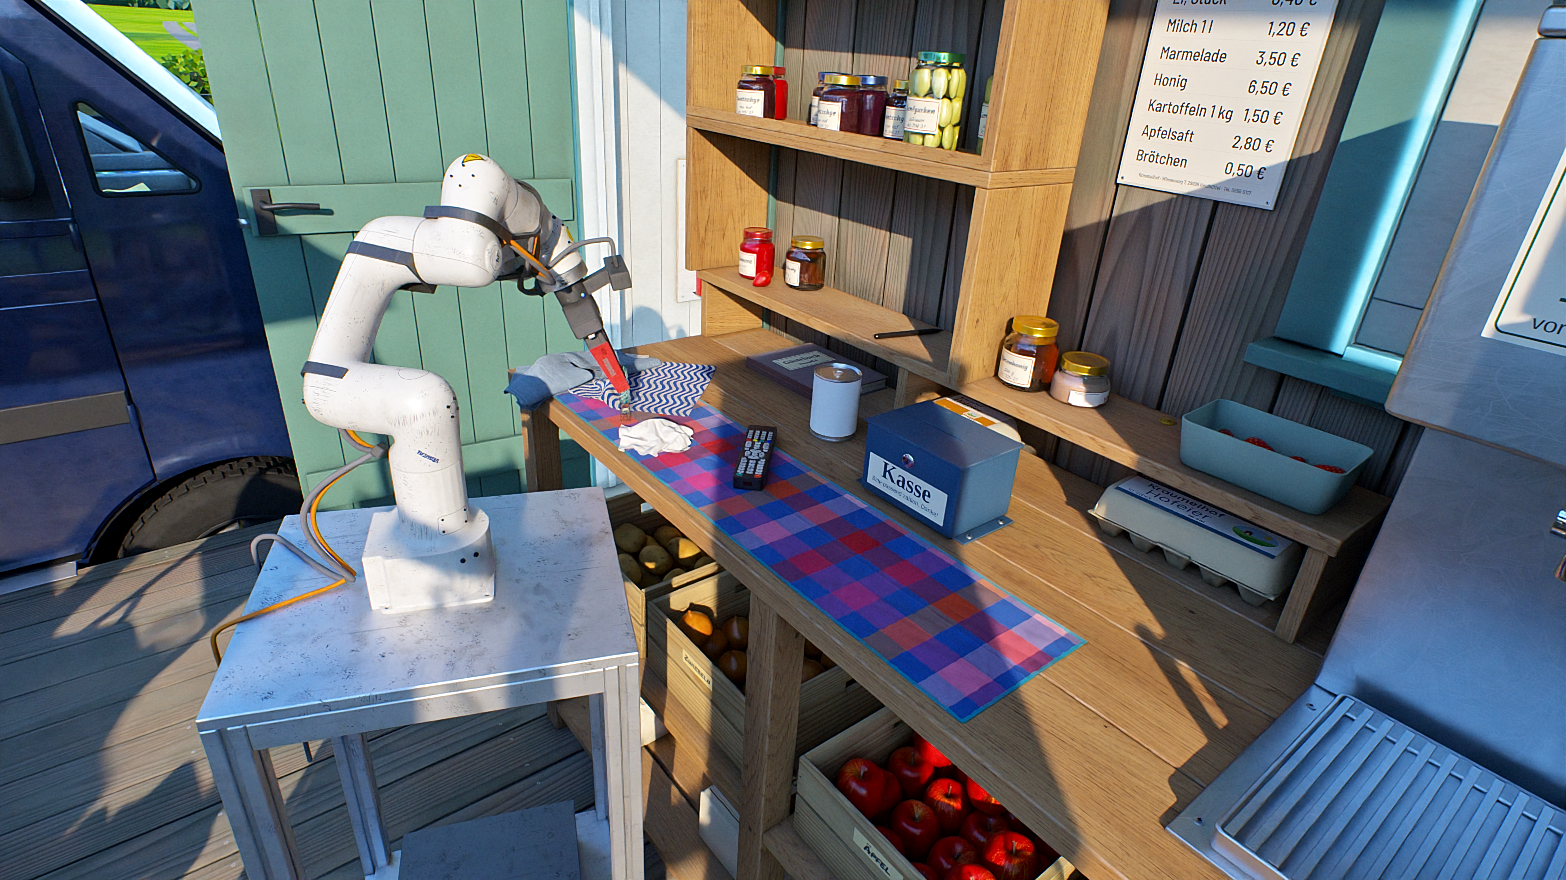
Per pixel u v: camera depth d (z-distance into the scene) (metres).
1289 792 0.749
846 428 1.370
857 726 1.217
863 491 1.228
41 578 2.322
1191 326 1.141
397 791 1.759
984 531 1.140
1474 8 0.827
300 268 2.146
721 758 1.337
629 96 2.599
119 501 2.414
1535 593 0.720
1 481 2.226
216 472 2.622
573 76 2.357
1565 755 0.730
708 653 1.502
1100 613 0.991
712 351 1.736
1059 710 0.838
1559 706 0.725
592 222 2.562
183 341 2.358
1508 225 0.543
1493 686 0.761
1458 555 0.759
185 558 2.449
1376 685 0.840
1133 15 1.105
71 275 2.155
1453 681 0.785
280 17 1.920
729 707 1.295
